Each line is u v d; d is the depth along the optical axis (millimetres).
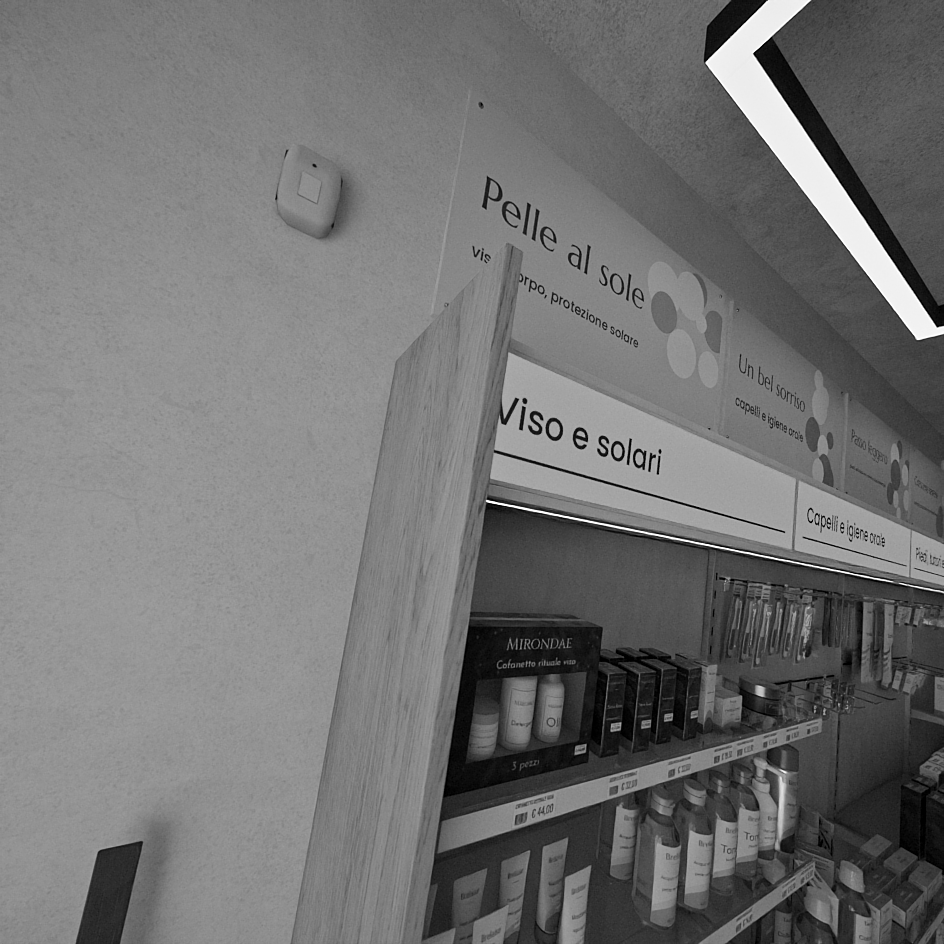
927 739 2045
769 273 1273
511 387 486
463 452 327
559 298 785
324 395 565
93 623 436
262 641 519
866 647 1443
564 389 531
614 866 628
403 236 631
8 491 405
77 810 426
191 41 491
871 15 685
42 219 421
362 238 597
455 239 666
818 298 1390
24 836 406
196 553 484
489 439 316
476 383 329
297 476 544
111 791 441
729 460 744
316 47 568
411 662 342
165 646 467
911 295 1062
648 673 537
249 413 516
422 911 279
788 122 702
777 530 838
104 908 408
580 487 543
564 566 773
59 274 427
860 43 722
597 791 455
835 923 823
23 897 405
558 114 809
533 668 440
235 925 498
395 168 626
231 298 508
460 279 669
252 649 513
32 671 411
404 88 636
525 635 435
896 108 811
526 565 725
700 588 1012
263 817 516
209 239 497
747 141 917
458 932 445
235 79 515
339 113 583
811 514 928
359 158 597
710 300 1068
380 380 607
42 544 416
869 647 1457
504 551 701
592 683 488
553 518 747
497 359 321
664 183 991
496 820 383
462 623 300
